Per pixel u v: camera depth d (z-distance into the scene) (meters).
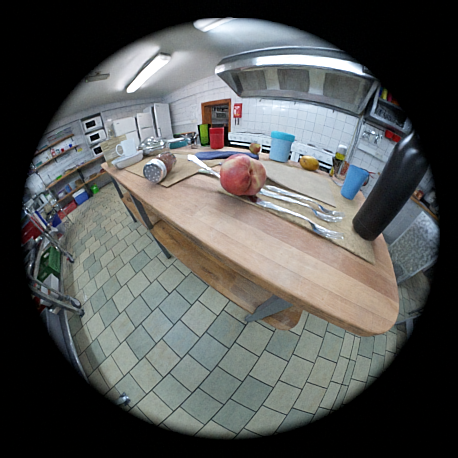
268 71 1.008
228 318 0.773
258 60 0.752
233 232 0.196
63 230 1.038
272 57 0.661
